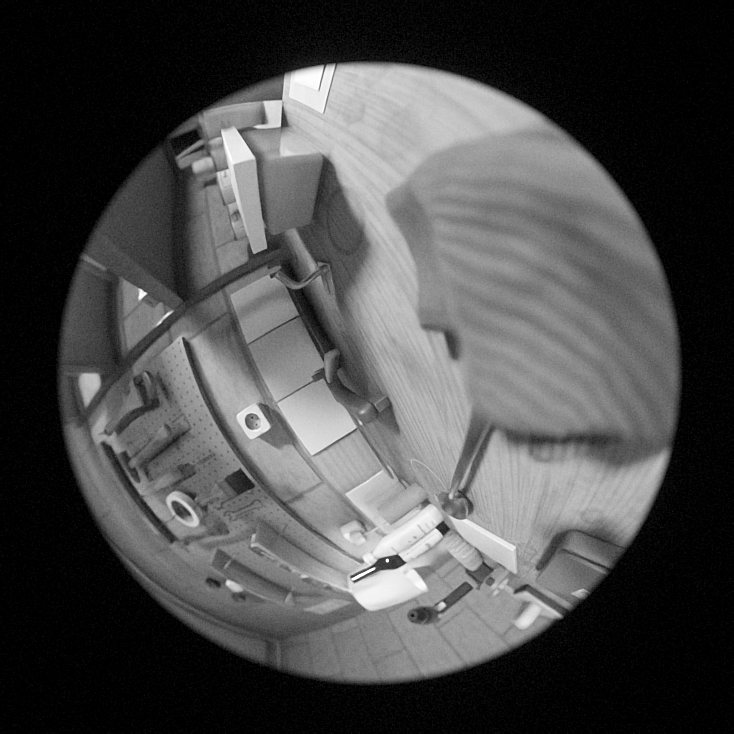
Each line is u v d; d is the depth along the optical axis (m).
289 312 0.379
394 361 0.151
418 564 0.306
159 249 0.160
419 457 0.221
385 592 0.219
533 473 0.062
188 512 0.221
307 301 0.293
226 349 0.341
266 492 0.332
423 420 0.159
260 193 0.073
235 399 0.347
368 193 0.064
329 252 0.139
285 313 0.375
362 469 0.435
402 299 0.101
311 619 0.294
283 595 0.247
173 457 0.235
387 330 0.135
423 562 0.304
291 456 0.389
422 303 0.070
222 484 0.255
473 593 0.330
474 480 0.125
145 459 0.185
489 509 0.119
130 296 0.177
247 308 0.341
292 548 0.314
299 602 0.306
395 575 0.253
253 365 0.368
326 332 0.293
